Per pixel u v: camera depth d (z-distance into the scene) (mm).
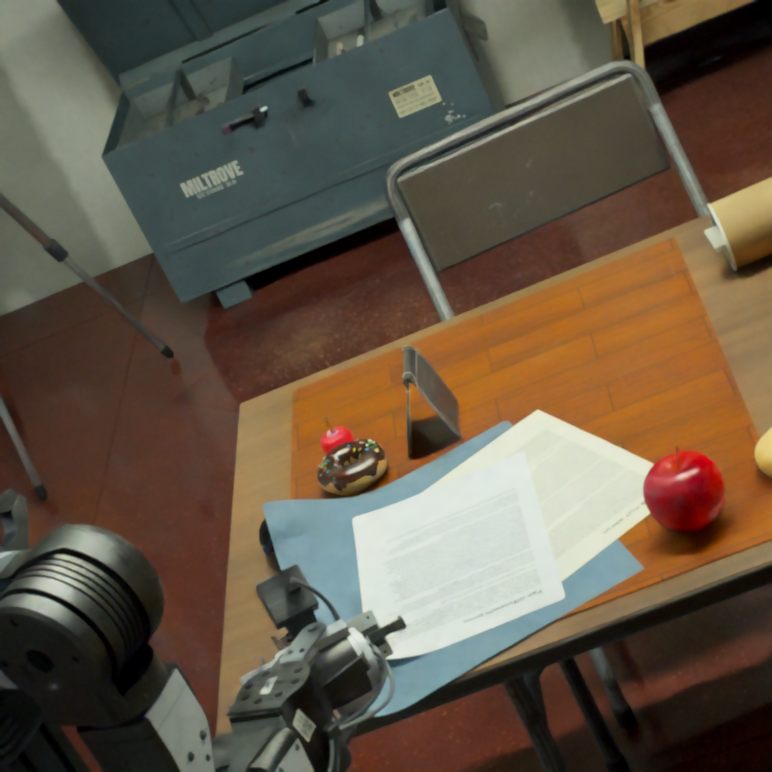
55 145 5193
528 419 2161
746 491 1866
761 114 4424
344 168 4600
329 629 1578
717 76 4723
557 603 1840
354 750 3031
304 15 4905
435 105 4528
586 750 2797
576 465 2035
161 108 5007
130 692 1310
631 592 1808
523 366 2274
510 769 2833
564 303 2367
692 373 2097
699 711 2765
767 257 2253
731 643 2865
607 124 2890
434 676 1824
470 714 2985
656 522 1886
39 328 5220
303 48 4948
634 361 2173
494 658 1813
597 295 2348
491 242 2932
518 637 1820
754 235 2207
